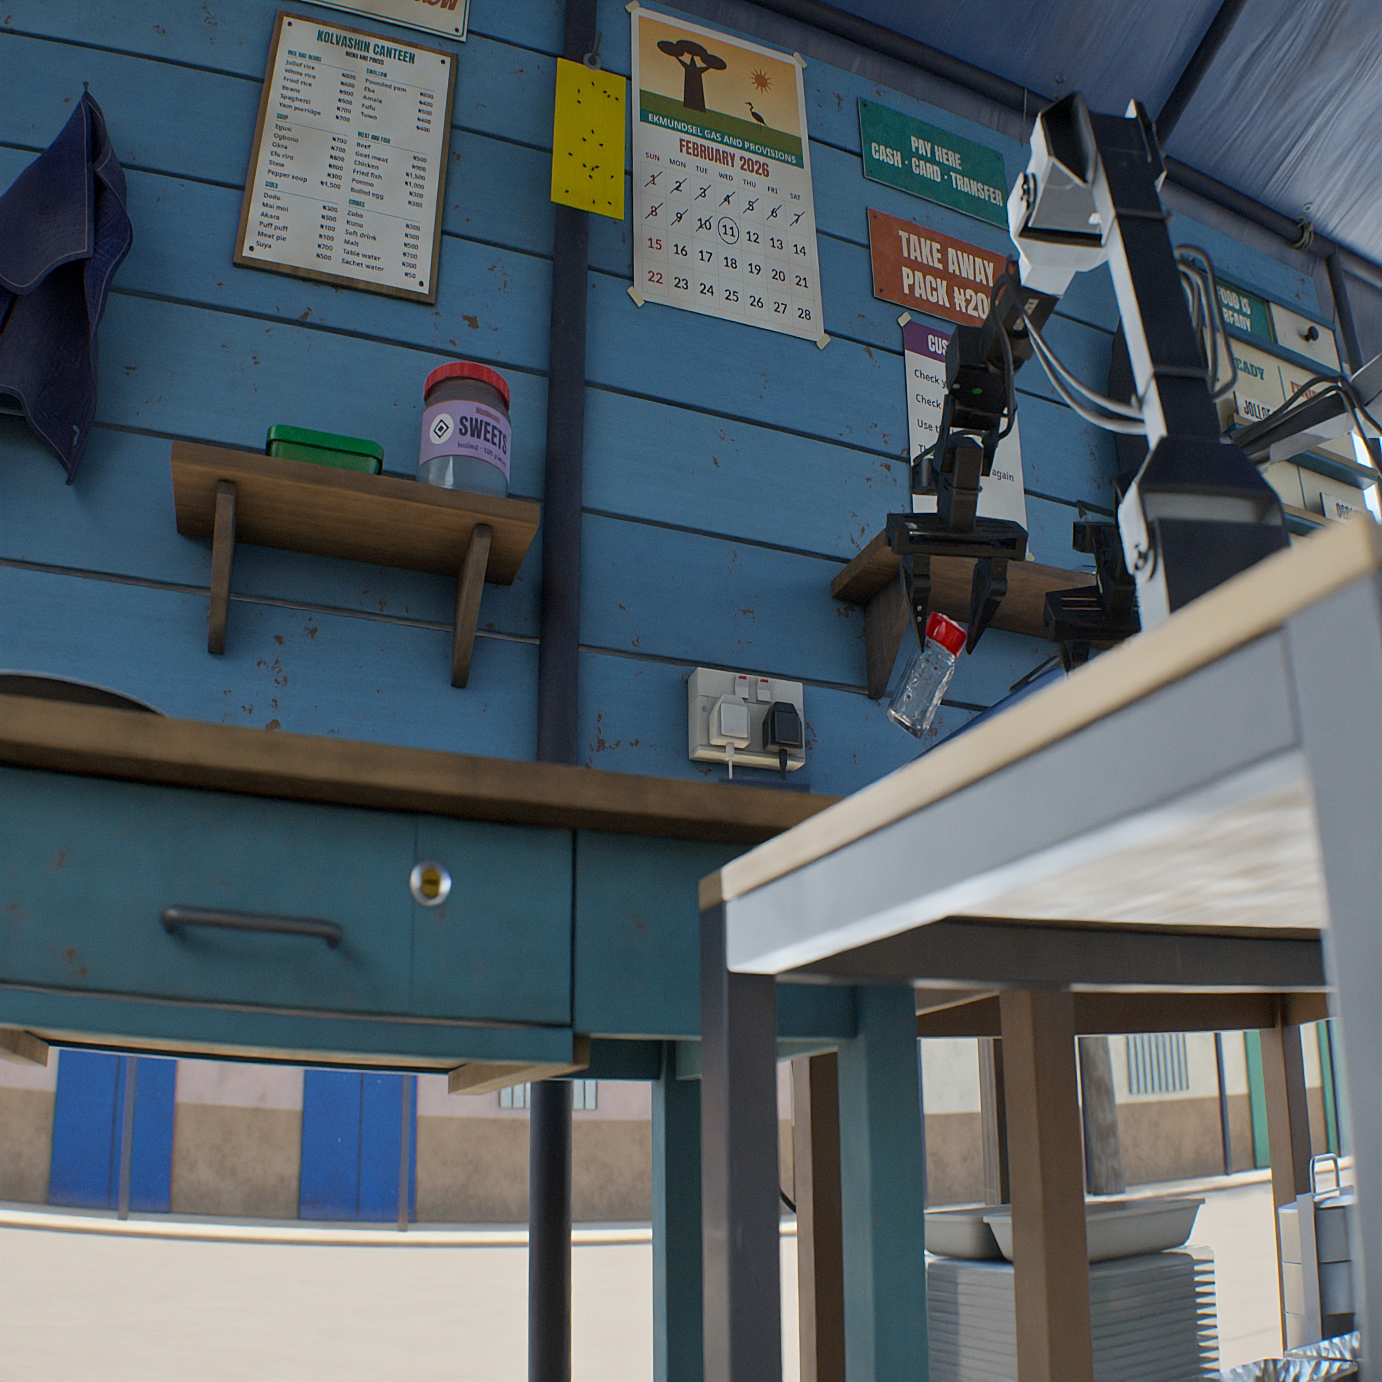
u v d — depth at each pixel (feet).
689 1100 3.818
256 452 4.242
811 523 5.112
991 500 5.557
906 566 3.845
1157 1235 3.253
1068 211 2.705
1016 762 1.501
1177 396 2.235
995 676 5.295
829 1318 3.818
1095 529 3.920
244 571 4.080
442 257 4.734
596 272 5.019
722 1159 2.117
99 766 2.083
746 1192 2.098
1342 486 6.775
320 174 4.581
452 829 2.362
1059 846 1.390
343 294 4.514
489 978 2.313
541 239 4.952
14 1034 2.665
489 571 4.351
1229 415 6.321
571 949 2.434
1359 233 7.411
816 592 5.023
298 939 2.185
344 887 2.246
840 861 1.858
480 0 5.173
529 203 4.977
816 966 2.292
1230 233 7.265
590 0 5.286
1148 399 2.271
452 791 2.257
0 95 4.140
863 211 5.754
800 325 5.371
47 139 4.177
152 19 4.490
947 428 3.676
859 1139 2.554
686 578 4.789
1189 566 2.066
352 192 4.617
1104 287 6.367
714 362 5.132
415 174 4.756
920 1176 2.537
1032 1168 2.809
